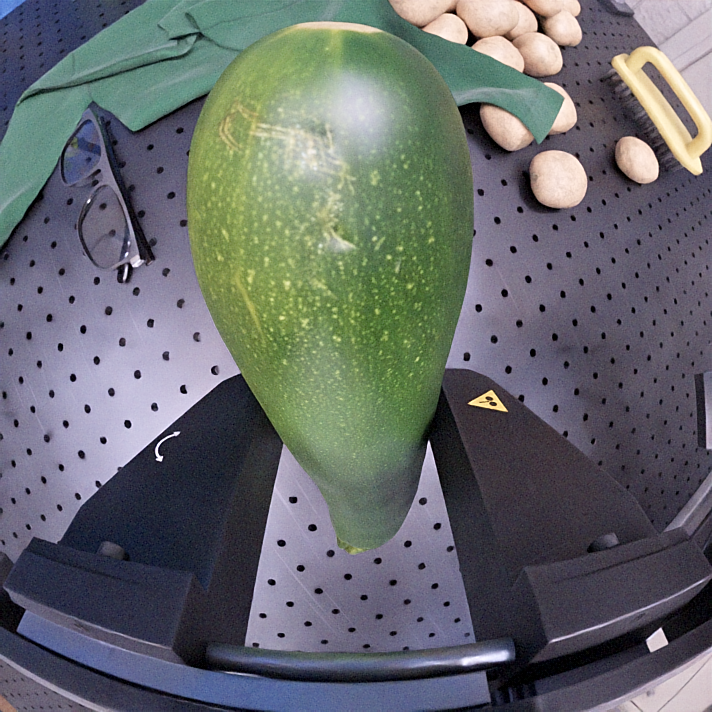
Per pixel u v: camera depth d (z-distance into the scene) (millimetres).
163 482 70
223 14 211
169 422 234
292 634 247
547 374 272
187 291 234
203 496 67
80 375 223
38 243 214
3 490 209
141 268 229
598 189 281
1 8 160
